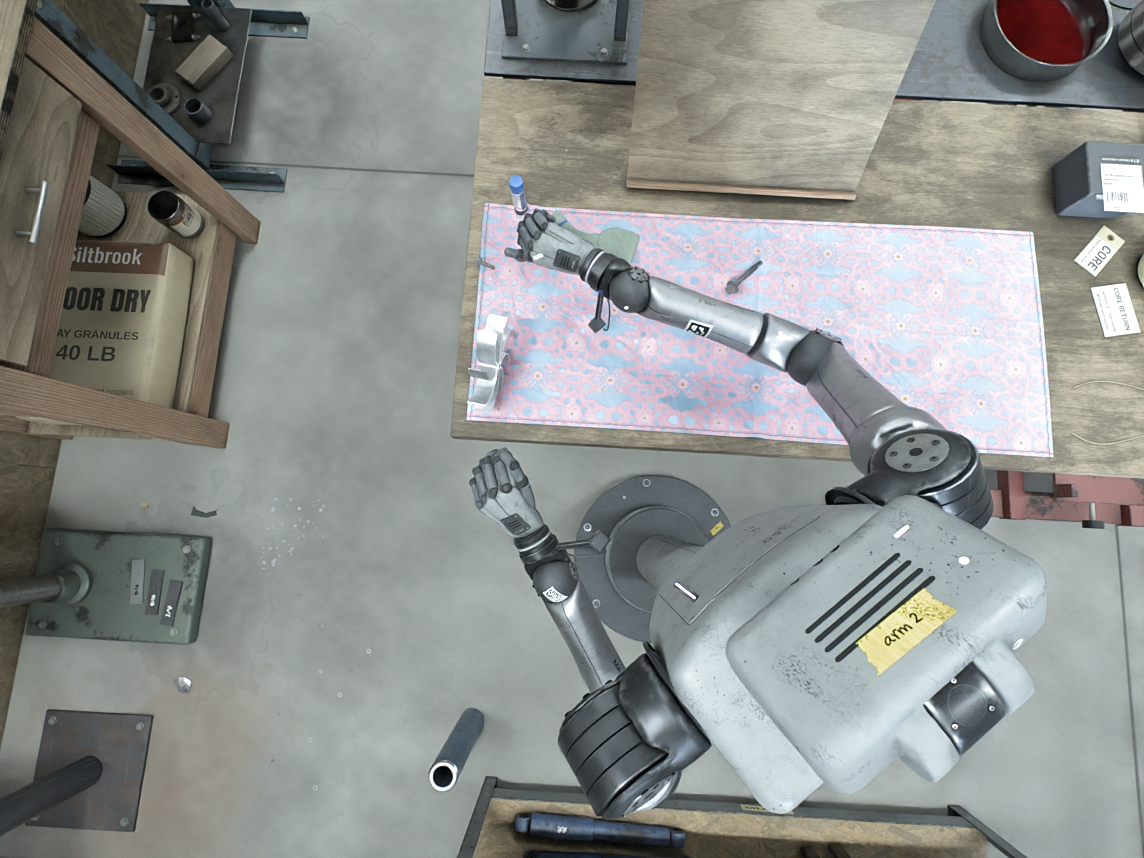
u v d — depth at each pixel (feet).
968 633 1.003
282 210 6.552
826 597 1.160
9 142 3.690
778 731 1.625
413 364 6.278
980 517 1.898
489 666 5.798
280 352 6.295
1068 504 5.753
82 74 4.192
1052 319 3.428
